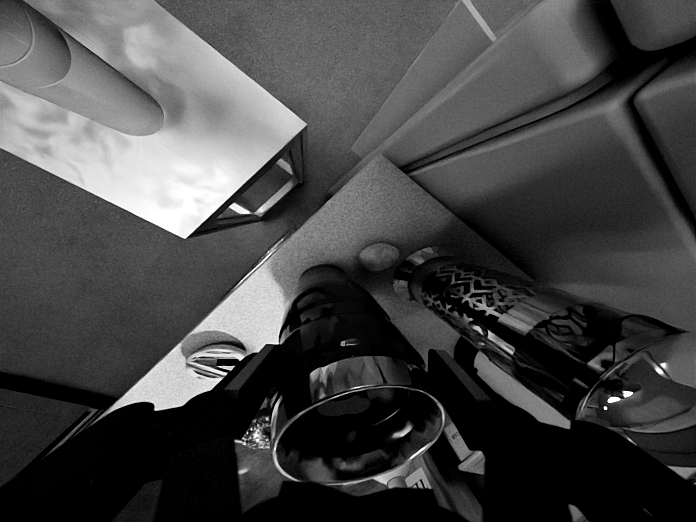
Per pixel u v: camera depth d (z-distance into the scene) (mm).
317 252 266
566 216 188
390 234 277
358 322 113
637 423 94
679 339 100
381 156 244
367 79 984
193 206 385
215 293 1163
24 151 320
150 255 1044
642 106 94
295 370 93
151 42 309
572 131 120
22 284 981
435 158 239
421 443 97
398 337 110
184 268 1093
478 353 331
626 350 106
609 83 112
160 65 318
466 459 343
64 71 204
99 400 1196
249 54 879
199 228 408
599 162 127
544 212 200
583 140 121
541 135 132
